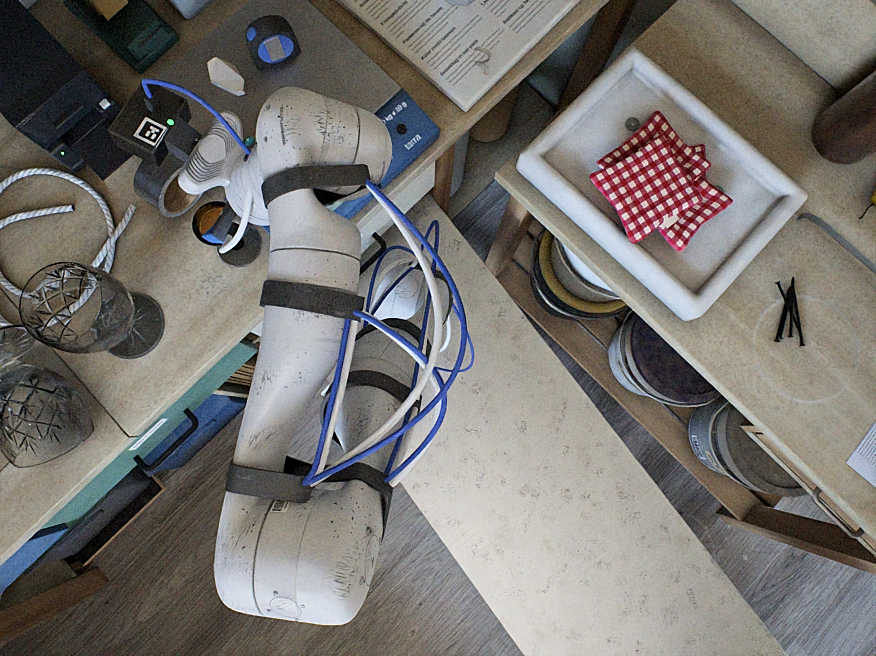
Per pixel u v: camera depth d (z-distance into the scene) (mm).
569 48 1525
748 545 1662
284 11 876
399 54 924
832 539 1209
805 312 960
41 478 819
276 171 414
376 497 434
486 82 906
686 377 1346
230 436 1714
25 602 1335
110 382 842
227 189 568
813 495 991
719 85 1028
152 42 891
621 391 1595
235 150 561
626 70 980
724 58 1037
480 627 1626
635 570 989
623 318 1629
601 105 986
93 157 840
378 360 559
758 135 1012
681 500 1683
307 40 868
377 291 735
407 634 1623
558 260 1302
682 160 937
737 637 971
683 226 927
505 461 1019
